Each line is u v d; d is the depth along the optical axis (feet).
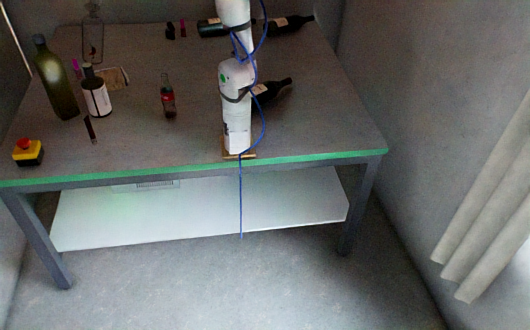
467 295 4.654
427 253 5.772
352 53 7.481
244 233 6.534
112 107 5.072
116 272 5.957
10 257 5.698
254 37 6.555
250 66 3.830
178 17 7.130
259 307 5.624
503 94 4.042
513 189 3.781
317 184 6.355
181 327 5.388
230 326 5.417
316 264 6.152
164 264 6.077
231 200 6.064
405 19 5.614
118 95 5.265
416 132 5.680
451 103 4.853
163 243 6.350
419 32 5.325
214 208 5.942
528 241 3.951
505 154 3.813
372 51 6.692
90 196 6.041
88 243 5.436
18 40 6.853
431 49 5.114
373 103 6.882
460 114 4.716
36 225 4.782
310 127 4.893
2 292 5.359
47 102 5.109
